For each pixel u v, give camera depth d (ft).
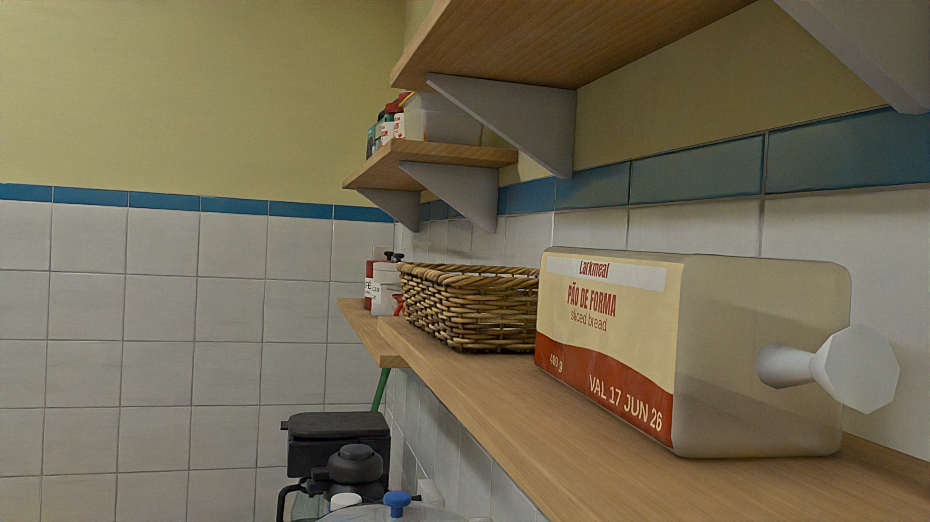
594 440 1.181
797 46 1.524
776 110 1.581
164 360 6.593
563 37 2.025
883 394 0.922
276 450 6.915
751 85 1.672
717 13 1.753
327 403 7.035
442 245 4.906
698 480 1.002
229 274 6.724
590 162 2.549
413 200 5.775
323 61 6.886
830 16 1.108
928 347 1.184
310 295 6.945
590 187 2.539
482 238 3.912
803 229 1.484
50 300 6.304
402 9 7.082
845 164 1.378
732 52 1.750
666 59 2.060
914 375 1.208
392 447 6.632
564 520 0.928
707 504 0.908
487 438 1.285
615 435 1.220
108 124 6.377
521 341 2.039
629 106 2.273
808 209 1.473
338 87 6.937
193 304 6.644
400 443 6.218
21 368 6.264
